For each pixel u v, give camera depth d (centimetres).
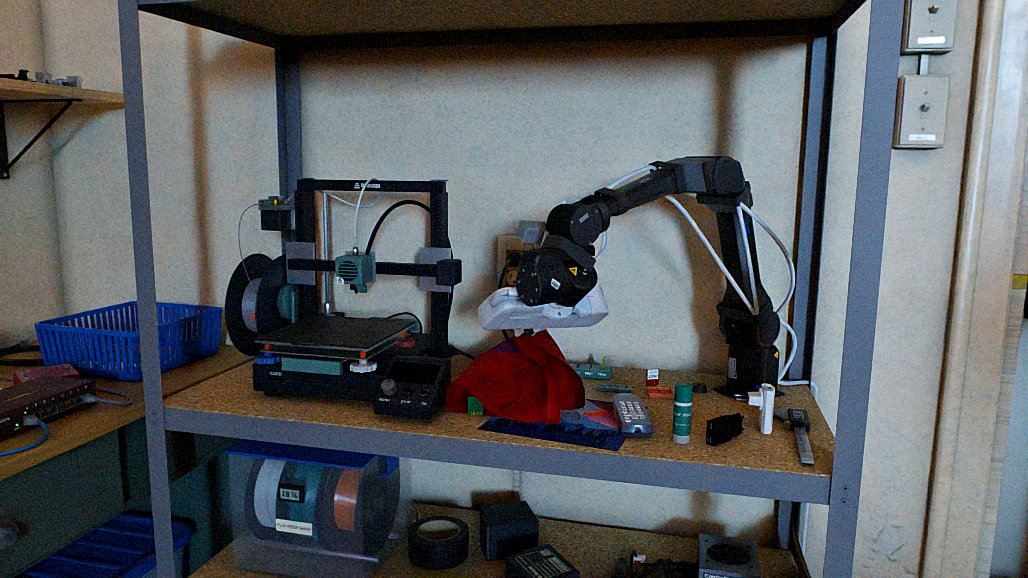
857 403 90.9
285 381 120.6
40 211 170.6
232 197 162.7
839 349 135.9
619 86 138.6
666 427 110.6
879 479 137.6
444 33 142.6
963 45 123.6
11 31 160.8
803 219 132.0
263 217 134.6
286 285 138.8
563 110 141.9
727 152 135.6
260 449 129.4
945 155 126.8
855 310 89.3
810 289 133.5
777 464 97.0
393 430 108.2
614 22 132.2
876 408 135.8
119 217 170.9
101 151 169.4
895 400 134.8
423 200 151.7
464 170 148.6
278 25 138.3
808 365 135.6
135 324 174.3
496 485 157.3
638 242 142.1
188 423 116.8
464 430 108.5
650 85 137.2
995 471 132.4
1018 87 121.6
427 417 109.6
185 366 148.1
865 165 86.6
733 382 125.7
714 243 138.6
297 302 139.8
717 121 135.2
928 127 123.7
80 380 123.0
